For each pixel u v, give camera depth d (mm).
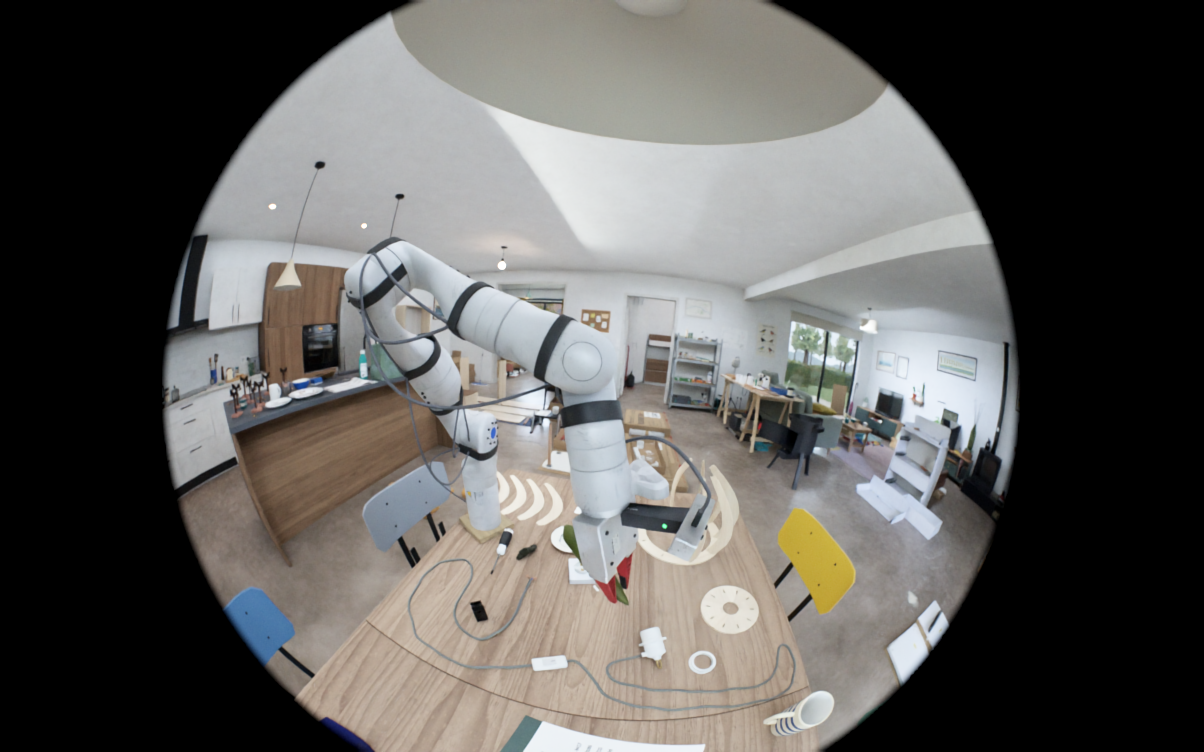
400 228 2377
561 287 7598
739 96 122
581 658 320
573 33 87
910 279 1250
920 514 903
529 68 120
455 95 632
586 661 314
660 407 5107
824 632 585
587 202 2168
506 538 611
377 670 158
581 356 250
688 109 162
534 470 2443
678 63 117
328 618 467
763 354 4897
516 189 1891
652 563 589
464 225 2655
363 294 239
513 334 263
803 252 2160
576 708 208
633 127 190
